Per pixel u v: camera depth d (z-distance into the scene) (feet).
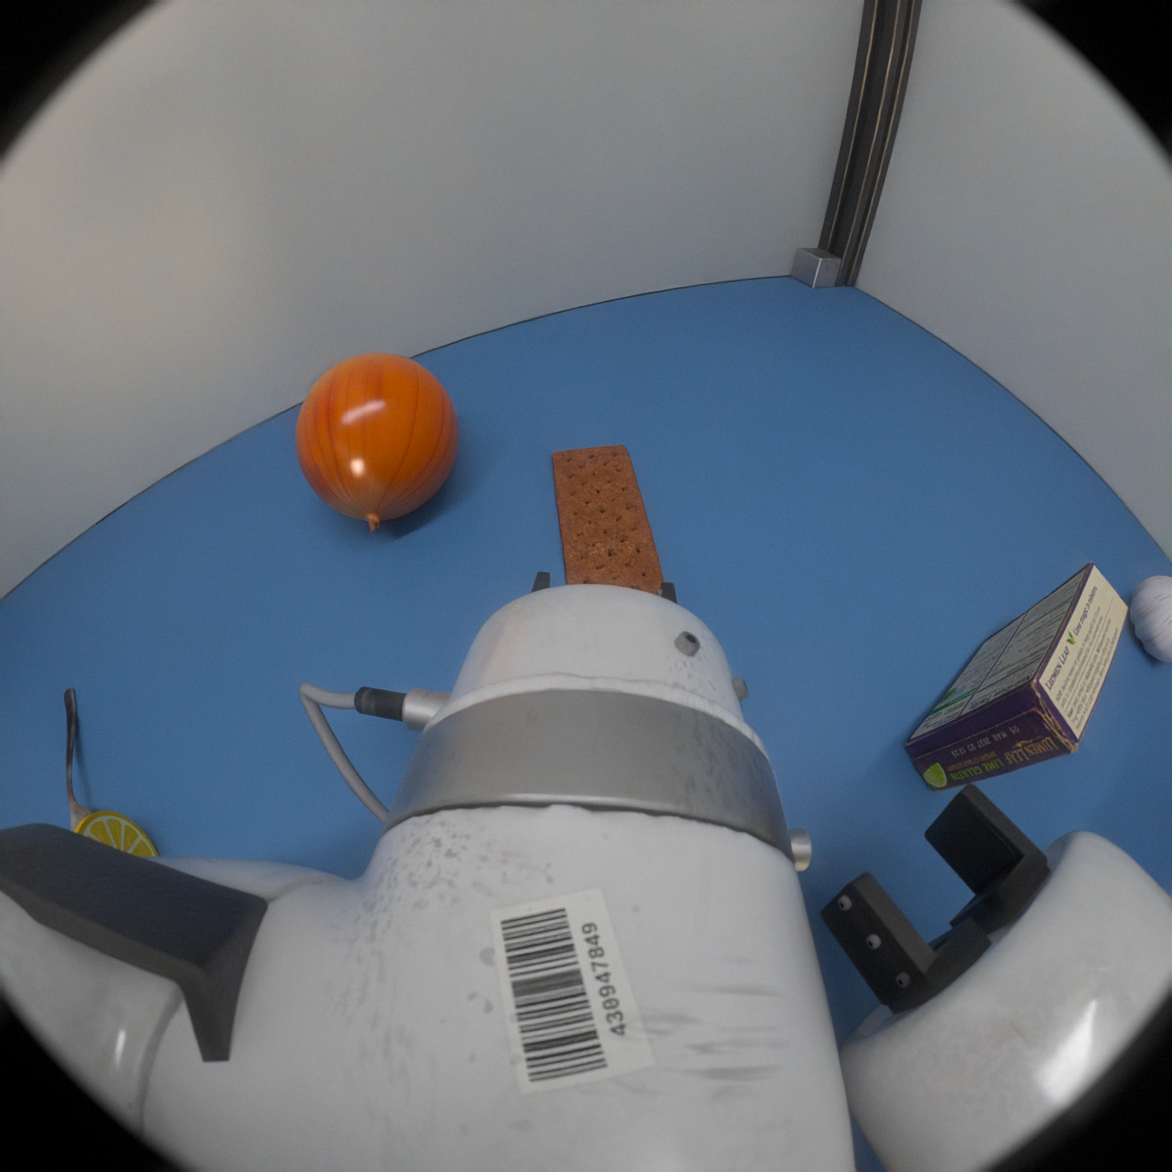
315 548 0.689
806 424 0.826
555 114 0.673
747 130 0.827
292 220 0.622
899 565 0.633
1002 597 0.589
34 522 0.643
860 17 0.522
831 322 1.112
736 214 1.055
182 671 0.562
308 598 0.634
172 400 0.738
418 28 0.416
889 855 0.407
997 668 0.395
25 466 0.552
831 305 1.191
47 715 0.492
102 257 0.424
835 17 0.529
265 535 0.713
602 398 0.874
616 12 0.492
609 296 1.141
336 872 0.421
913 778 0.455
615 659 0.298
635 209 0.946
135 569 0.687
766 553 0.653
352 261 0.760
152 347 0.626
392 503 0.600
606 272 1.074
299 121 0.471
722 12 0.519
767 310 1.133
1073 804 0.384
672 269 1.145
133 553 0.713
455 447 0.653
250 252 0.622
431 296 0.919
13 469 0.529
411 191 0.699
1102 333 0.604
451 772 0.190
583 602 0.356
